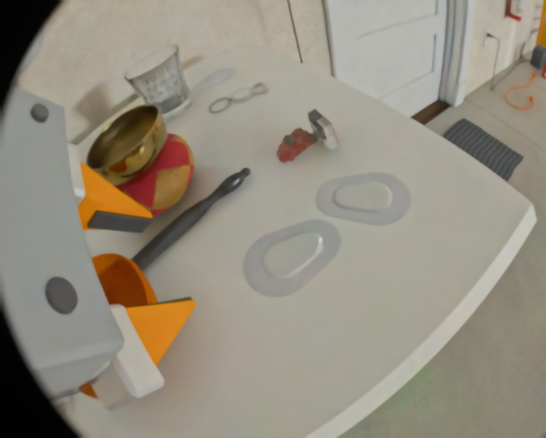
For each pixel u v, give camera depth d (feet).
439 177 0.848
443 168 0.866
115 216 0.283
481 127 4.905
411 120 1.012
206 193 0.933
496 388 2.469
